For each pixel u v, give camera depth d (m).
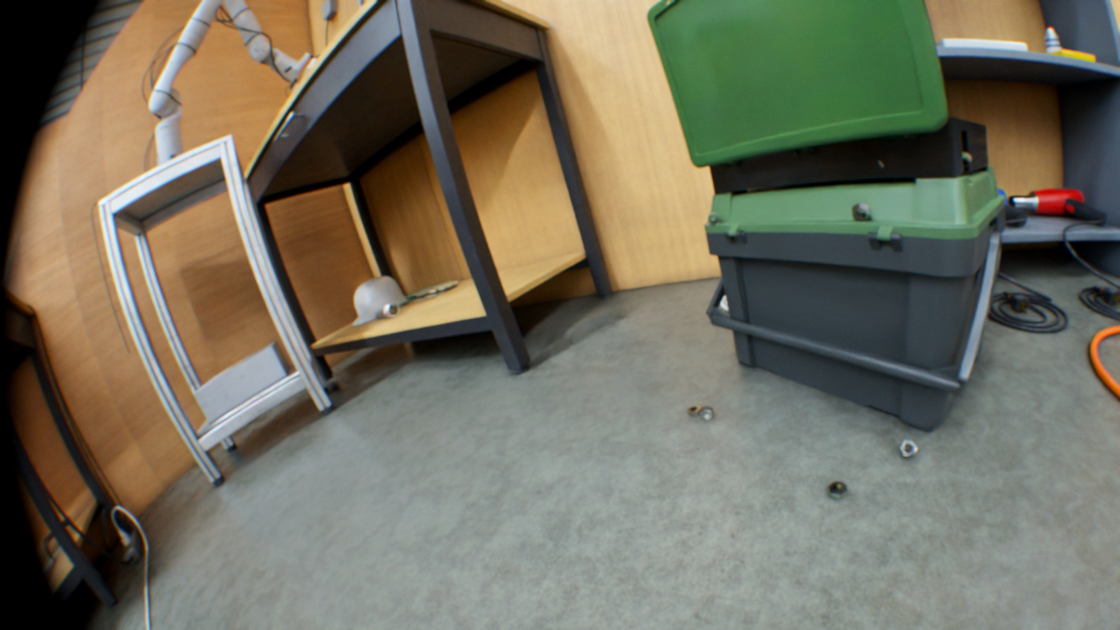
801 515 0.316
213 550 0.355
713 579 0.280
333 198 1.378
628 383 0.636
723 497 0.363
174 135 0.427
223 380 0.634
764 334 0.495
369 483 0.509
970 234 0.244
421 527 0.401
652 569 0.303
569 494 0.417
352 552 0.366
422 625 0.270
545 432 0.552
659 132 0.963
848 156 0.322
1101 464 0.207
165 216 0.525
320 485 0.524
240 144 0.891
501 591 0.304
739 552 0.299
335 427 0.755
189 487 0.589
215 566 0.320
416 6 0.470
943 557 0.226
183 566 0.302
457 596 0.301
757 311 0.525
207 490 0.561
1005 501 0.240
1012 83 0.575
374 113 0.816
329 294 1.386
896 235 0.287
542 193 1.155
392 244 1.478
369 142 1.014
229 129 0.823
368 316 1.186
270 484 0.552
